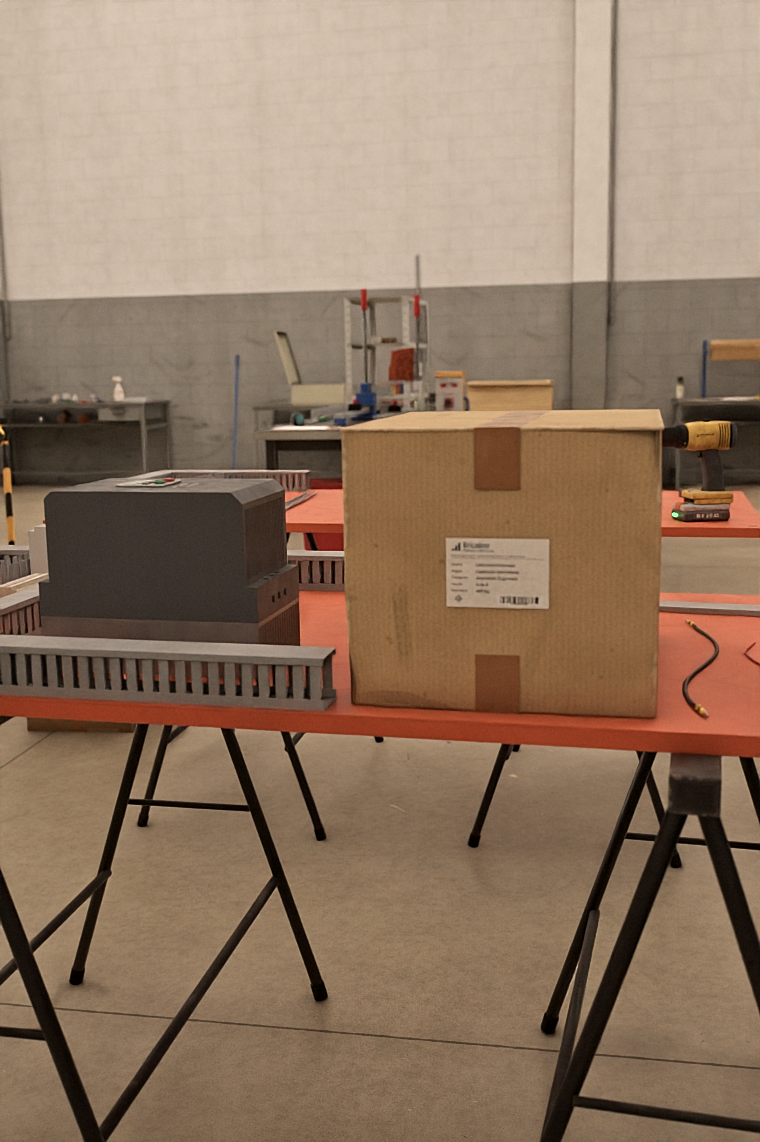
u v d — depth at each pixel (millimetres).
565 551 1269
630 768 3512
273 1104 1951
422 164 11204
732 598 1911
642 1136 1853
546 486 1262
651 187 10872
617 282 11067
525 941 2480
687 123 10724
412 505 1297
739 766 3511
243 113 11426
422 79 11074
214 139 11518
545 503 1265
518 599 1288
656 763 3550
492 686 1311
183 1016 1768
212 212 11643
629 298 11072
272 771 3546
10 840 3065
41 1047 2128
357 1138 1861
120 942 2510
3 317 12219
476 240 11233
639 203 10914
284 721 1338
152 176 11690
